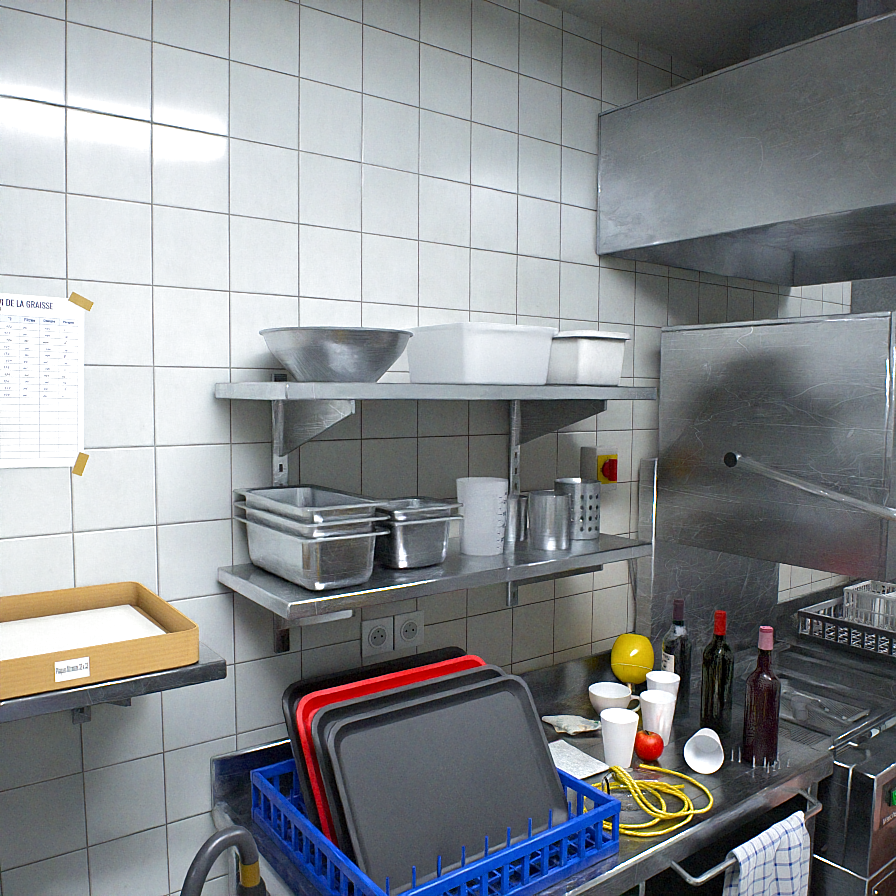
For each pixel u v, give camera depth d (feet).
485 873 4.015
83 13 4.430
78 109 4.455
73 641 3.981
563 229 6.768
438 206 5.985
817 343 5.938
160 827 5.001
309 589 4.510
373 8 5.545
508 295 6.449
